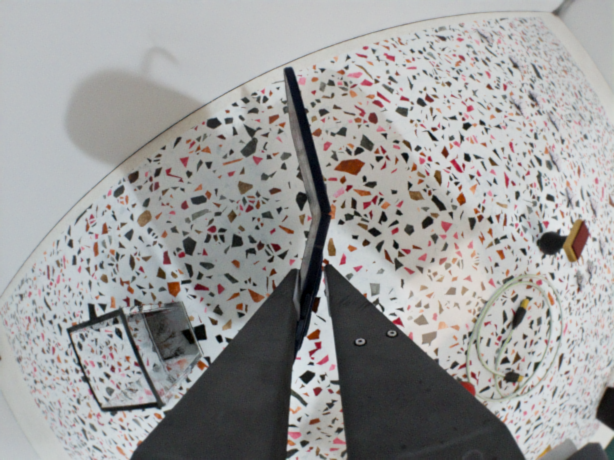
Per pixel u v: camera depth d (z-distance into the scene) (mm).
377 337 80
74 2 85
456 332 280
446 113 305
